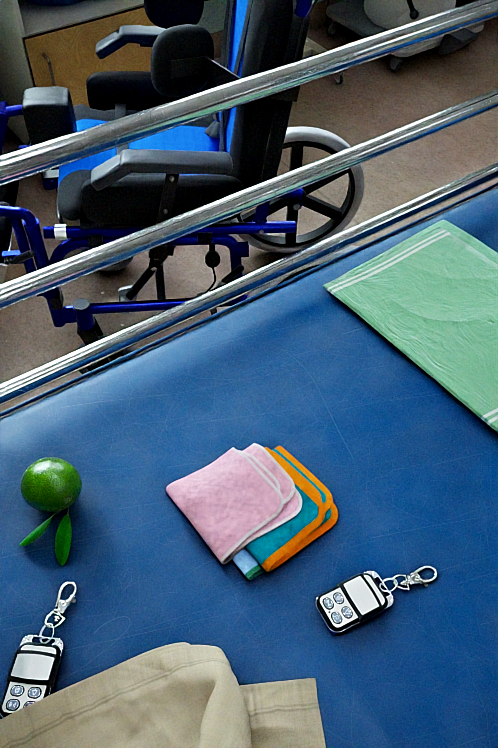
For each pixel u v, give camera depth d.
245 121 1.322
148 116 0.715
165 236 0.828
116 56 2.069
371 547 0.688
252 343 0.867
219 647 0.626
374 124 2.581
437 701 0.596
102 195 1.345
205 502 0.698
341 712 0.590
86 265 0.789
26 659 0.602
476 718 0.588
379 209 2.252
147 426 0.786
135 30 1.579
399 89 2.748
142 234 0.817
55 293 1.531
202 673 0.589
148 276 1.589
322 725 0.584
